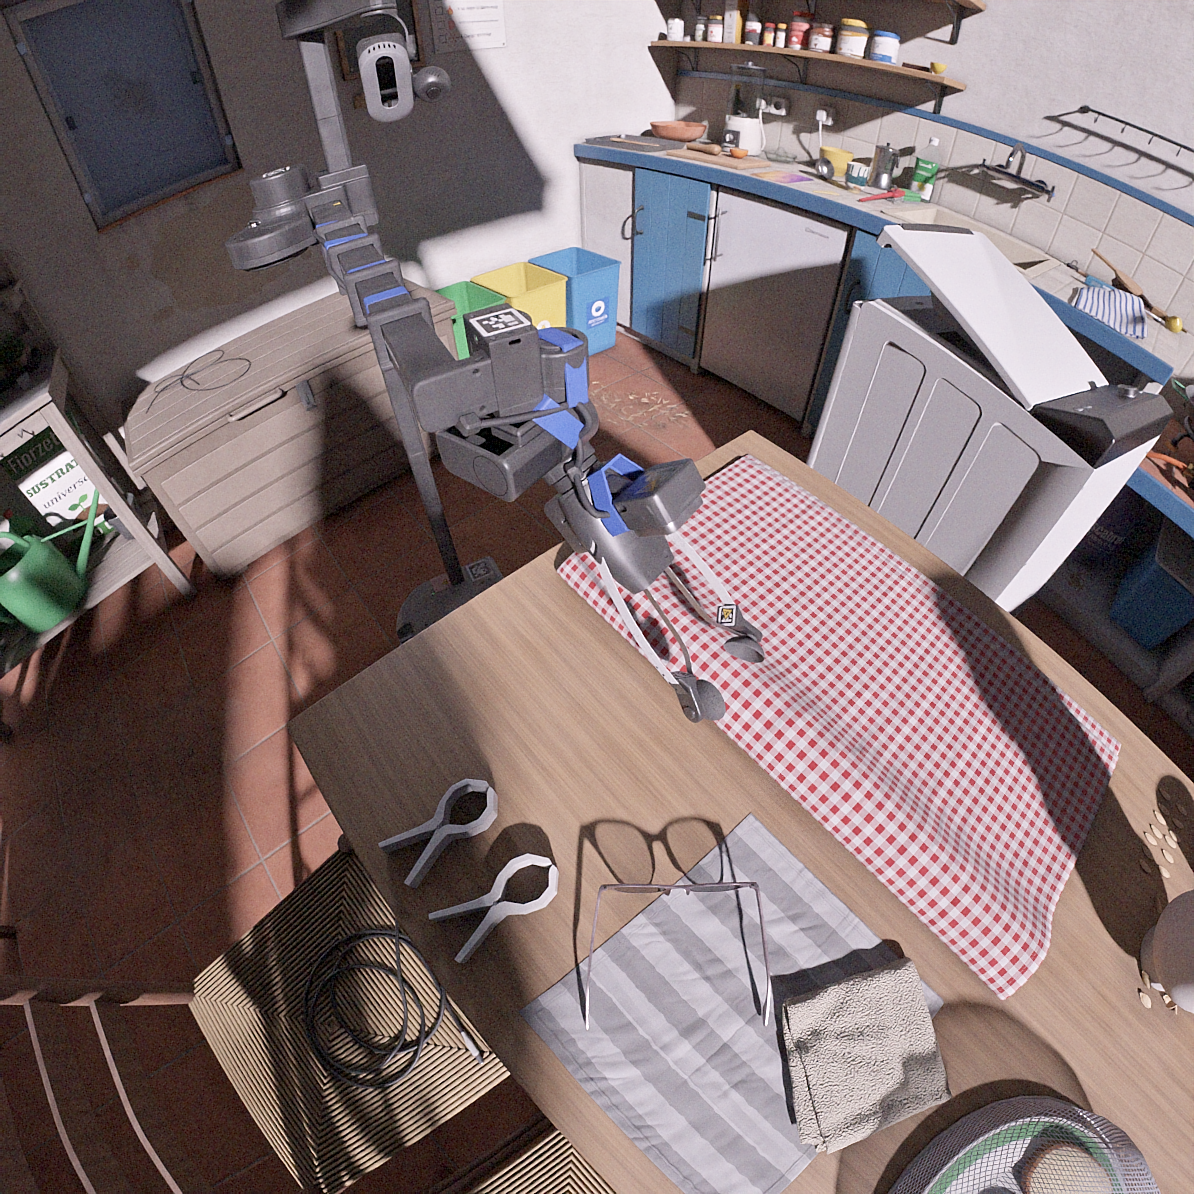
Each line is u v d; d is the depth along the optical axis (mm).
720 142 1962
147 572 1714
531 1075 380
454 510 1812
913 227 884
